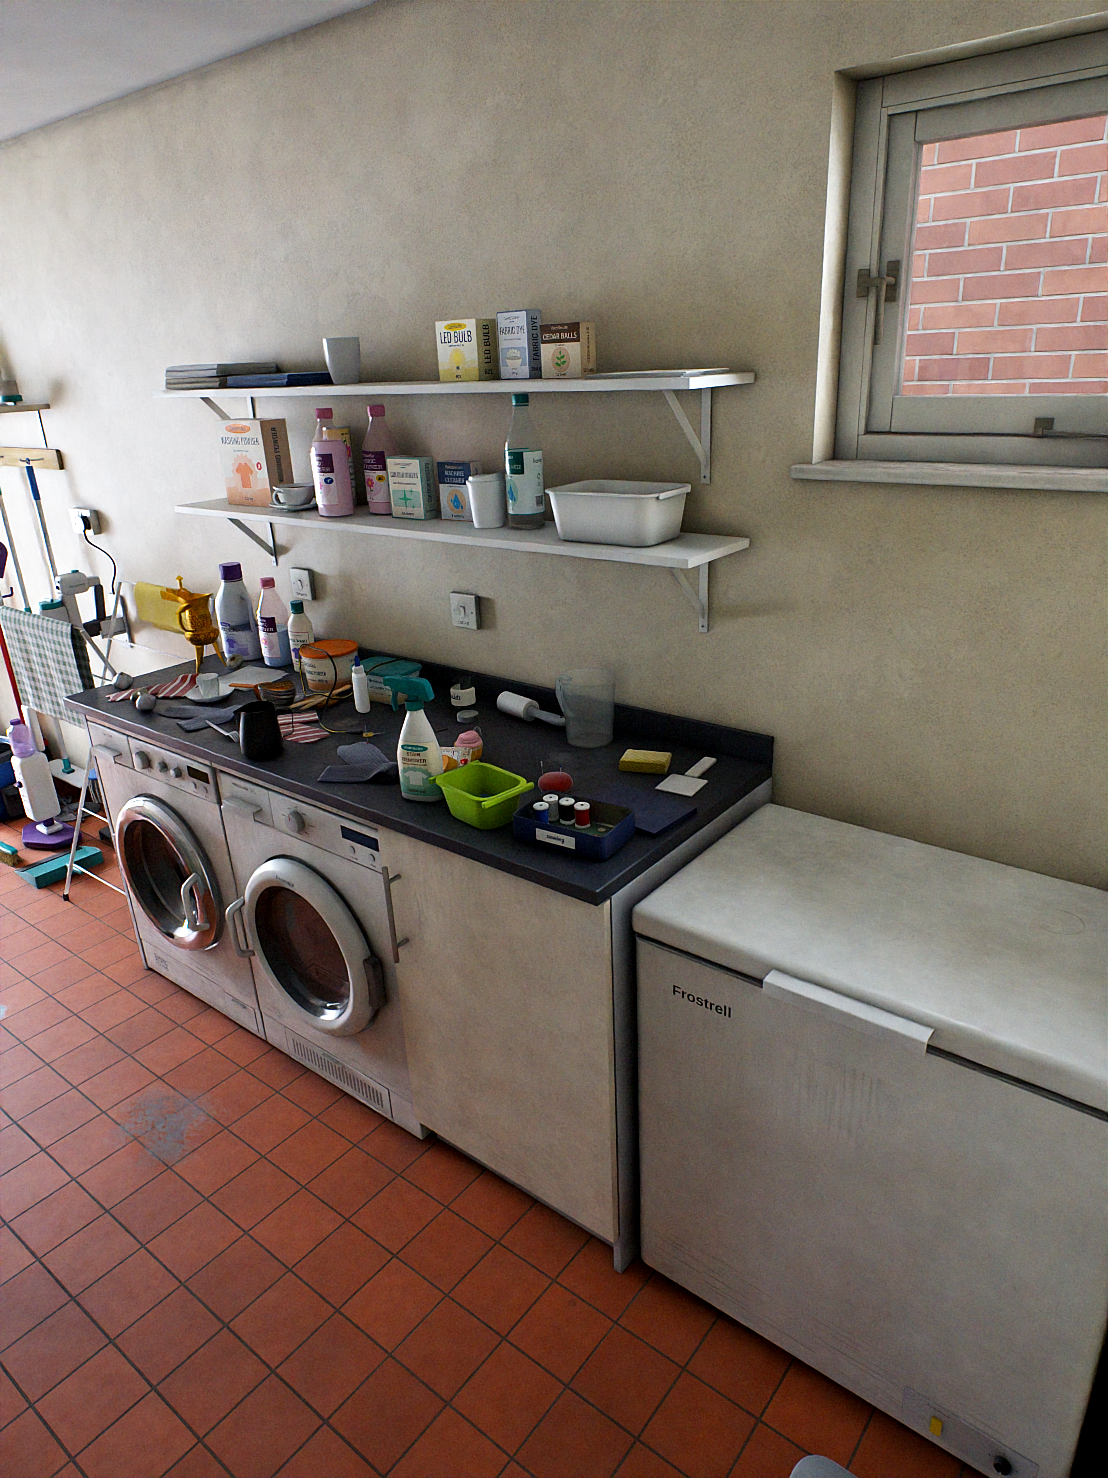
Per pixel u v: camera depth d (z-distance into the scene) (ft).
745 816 6.335
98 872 11.612
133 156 8.664
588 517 6.025
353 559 8.565
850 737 6.096
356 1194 6.947
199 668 9.151
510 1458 5.238
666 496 5.818
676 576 6.091
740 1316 5.757
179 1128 7.623
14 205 10.147
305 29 6.984
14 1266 6.503
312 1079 8.086
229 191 8.031
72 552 11.857
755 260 5.500
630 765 6.443
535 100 6.032
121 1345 5.942
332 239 7.482
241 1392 5.637
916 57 4.771
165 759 7.902
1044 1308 4.395
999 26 4.455
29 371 11.079
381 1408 5.517
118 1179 7.168
